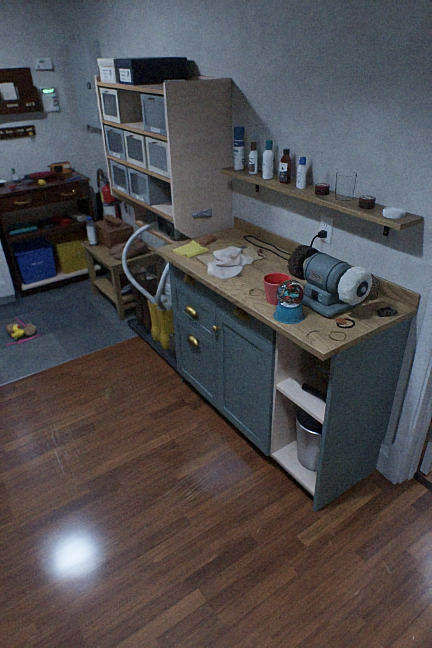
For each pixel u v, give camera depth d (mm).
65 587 1766
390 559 1832
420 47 1448
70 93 3638
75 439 2424
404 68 1510
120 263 3234
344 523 1972
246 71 2112
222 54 2209
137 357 3041
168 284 3520
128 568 1824
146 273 3137
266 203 2288
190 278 2218
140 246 3390
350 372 1690
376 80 1604
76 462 2291
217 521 1993
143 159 2445
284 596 1719
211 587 1754
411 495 2084
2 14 3188
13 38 3280
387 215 1613
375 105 1637
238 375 2171
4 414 2600
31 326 3264
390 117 1604
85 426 2505
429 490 2105
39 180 3487
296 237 2187
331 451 1865
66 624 1653
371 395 1863
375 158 1704
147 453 2331
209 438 2409
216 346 2249
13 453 2351
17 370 2948
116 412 2594
